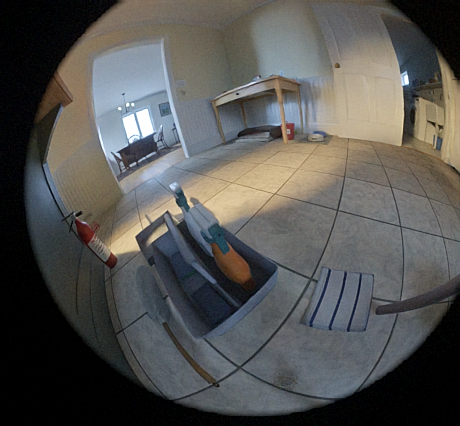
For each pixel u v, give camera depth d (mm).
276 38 1116
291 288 277
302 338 149
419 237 203
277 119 1992
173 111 1475
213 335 144
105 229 604
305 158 983
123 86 1730
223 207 642
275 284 282
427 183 364
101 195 874
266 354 127
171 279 281
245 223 527
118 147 3219
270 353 128
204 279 327
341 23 434
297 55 1175
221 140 2199
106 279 252
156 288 261
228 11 793
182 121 1579
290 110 1774
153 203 817
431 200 267
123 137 3290
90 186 731
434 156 563
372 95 864
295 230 447
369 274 224
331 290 236
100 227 634
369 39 397
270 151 1271
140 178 1616
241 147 1629
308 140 1420
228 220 557
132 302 211
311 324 175
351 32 468
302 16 651
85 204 673
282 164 955
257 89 1217
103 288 193
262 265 306
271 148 1357
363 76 796
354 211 443
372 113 986
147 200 883
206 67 1532
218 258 225
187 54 1189
